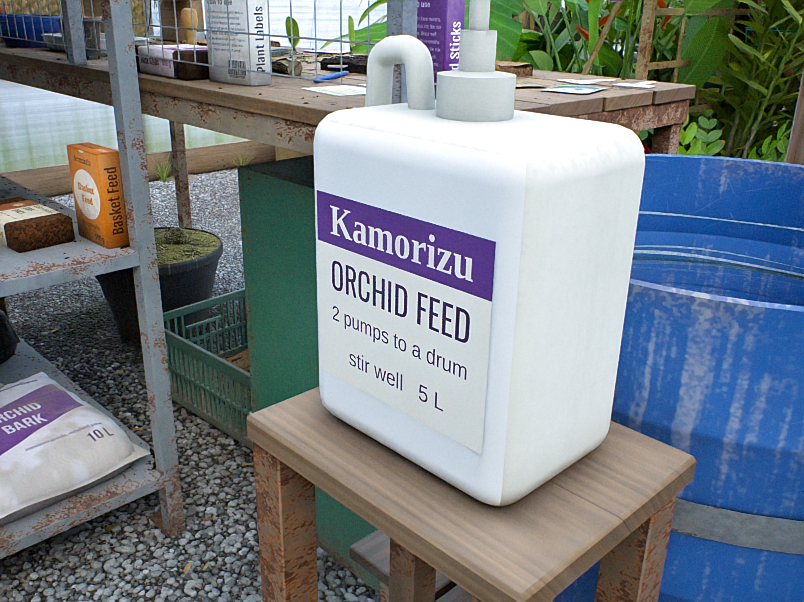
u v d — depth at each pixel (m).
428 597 0.758
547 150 0.396
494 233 0.401
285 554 0.595
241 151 4.641
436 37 0.874
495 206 0.396
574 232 0.419
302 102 1.013
